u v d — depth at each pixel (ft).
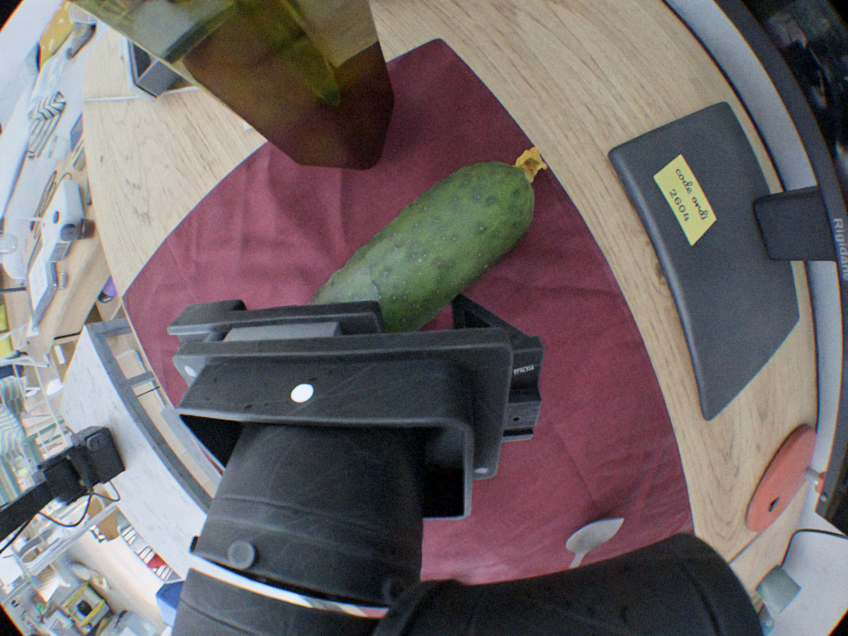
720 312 0.510
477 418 0.294
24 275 2.038
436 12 0.499
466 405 0.221
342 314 0.297
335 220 0.563
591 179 0.537
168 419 2.173
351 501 0.183
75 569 4.348
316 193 0.558
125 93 0.532
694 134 0.464
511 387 0.386
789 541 0.654
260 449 0.201
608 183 0.536
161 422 3.358
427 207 0.409
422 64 0.518
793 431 0.574
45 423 2.847
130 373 3.298
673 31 0.457
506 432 0.413
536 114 0.526
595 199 0.542
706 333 0.517
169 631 4.088
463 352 0.245
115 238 0.590
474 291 0.568
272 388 0.238
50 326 1.779
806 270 0.507
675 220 0.494
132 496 1.306
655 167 0.483
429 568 0.655
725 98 0.475
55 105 1.289
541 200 0.544
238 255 0.578
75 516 4.206
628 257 0.553
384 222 0.560
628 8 0.459
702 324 0.515
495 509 0.625
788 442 0.558
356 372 0.247
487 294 0.568
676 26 0.451
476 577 0.657
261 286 0.584
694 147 0.468
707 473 0.606
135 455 1.247
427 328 0.580
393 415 0.209
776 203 0.387
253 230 0.570
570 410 0.590
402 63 0.519
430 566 0.654
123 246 0.591
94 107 0.537
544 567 0.648
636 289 0.559
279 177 0.556
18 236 1.646
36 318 1.706
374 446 0.226
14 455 1.113
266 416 0.214
